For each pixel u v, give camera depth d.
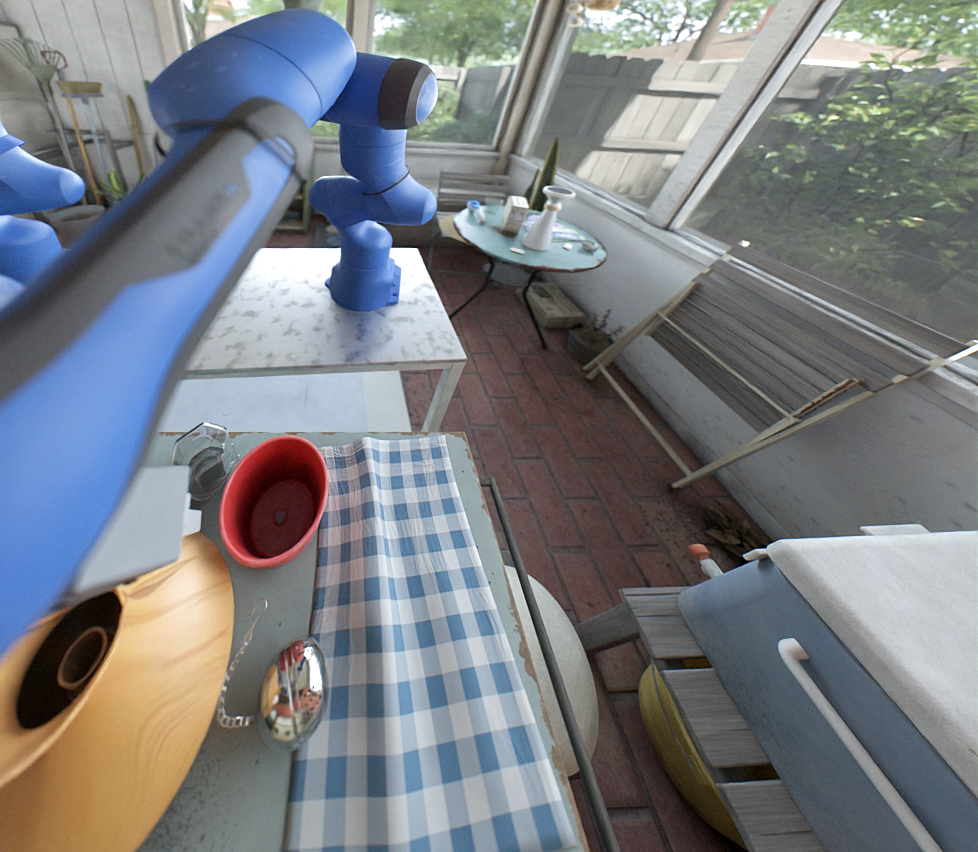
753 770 0.570
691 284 1.041
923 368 0.646
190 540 0.296
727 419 1.001
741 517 0.922
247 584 0.313
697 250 1.098
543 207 1.680
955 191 1.596
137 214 0.107
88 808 0.180
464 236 1.298
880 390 0.683
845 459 0.766
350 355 0.592
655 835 0.520
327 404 0.915
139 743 0.198
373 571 0.314
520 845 0.212
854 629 0.363
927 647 0.349
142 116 2.282
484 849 0.210
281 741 0.224
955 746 0.302
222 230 0.127
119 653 0.201
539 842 0.213
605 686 0.648
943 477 0.643
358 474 0.398
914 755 0.323
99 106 2.239
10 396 0.074
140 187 0.121
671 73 2.369
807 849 0.377
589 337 1.420
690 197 1.180
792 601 0.414
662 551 0.844
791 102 2.501
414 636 0.289
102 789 0.185
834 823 0.369
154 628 0.226
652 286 1.277
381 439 0.446
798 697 0.403
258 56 0.204
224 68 0.185
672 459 1.058
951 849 0.302
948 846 0.303
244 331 0.632
